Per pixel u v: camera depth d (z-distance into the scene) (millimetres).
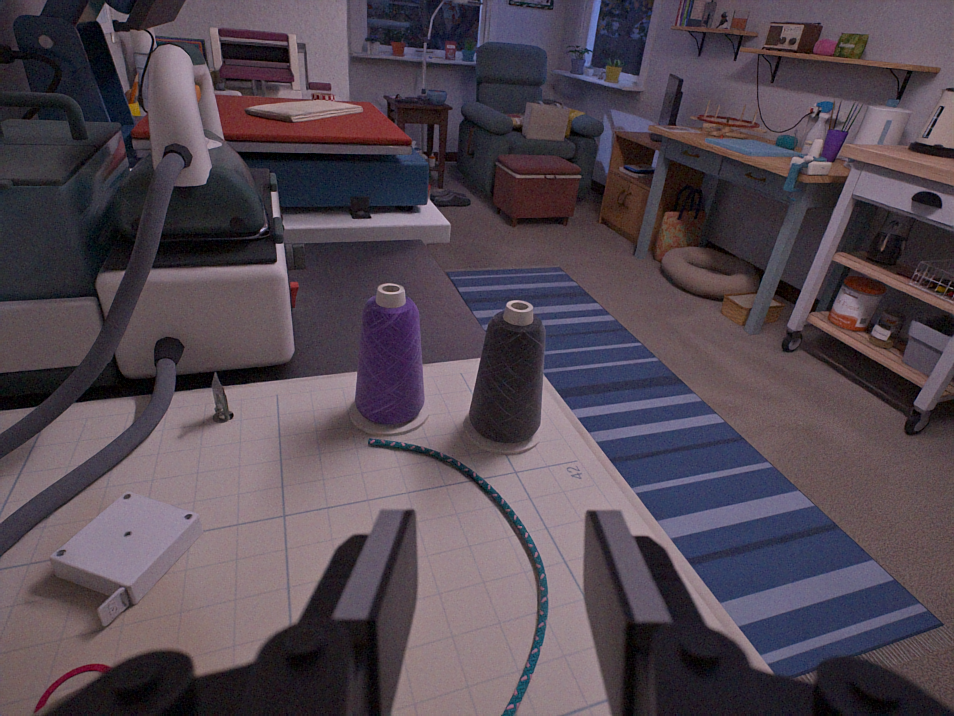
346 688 66
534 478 384
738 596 1343
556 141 3973
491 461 395
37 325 406
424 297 663
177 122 397
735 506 1607
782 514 1596
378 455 390
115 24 1375
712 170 2725
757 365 2350
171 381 411
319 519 337
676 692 65
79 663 253
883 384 2308
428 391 462
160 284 422
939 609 1369
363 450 393
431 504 355
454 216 3751
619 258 3333
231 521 329
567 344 2348
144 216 356
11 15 825
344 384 460
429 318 617
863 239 2527
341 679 68
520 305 384
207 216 435
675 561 334
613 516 109
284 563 308
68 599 279
